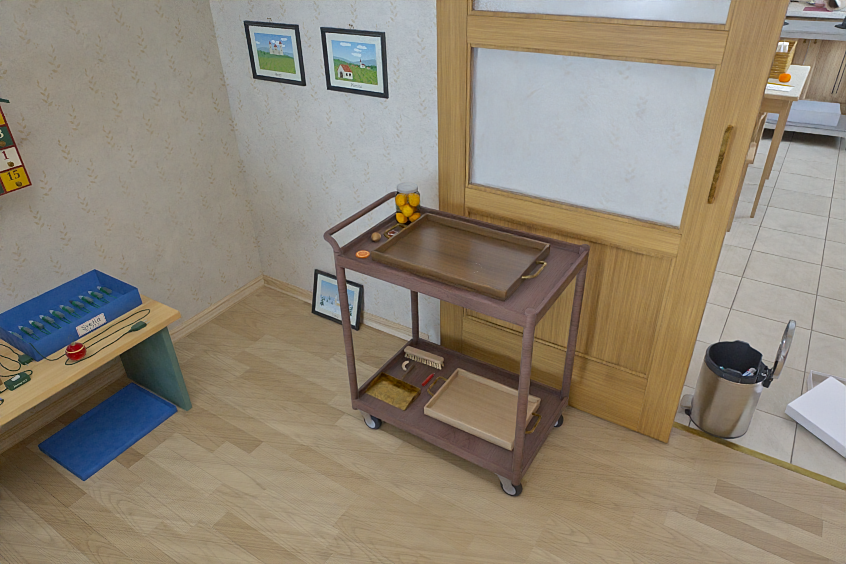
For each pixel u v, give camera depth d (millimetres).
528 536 1834
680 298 1837
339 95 2269
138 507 1966
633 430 2191
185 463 2119
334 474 2059
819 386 2217
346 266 1840
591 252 1949
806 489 1951
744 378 1994
